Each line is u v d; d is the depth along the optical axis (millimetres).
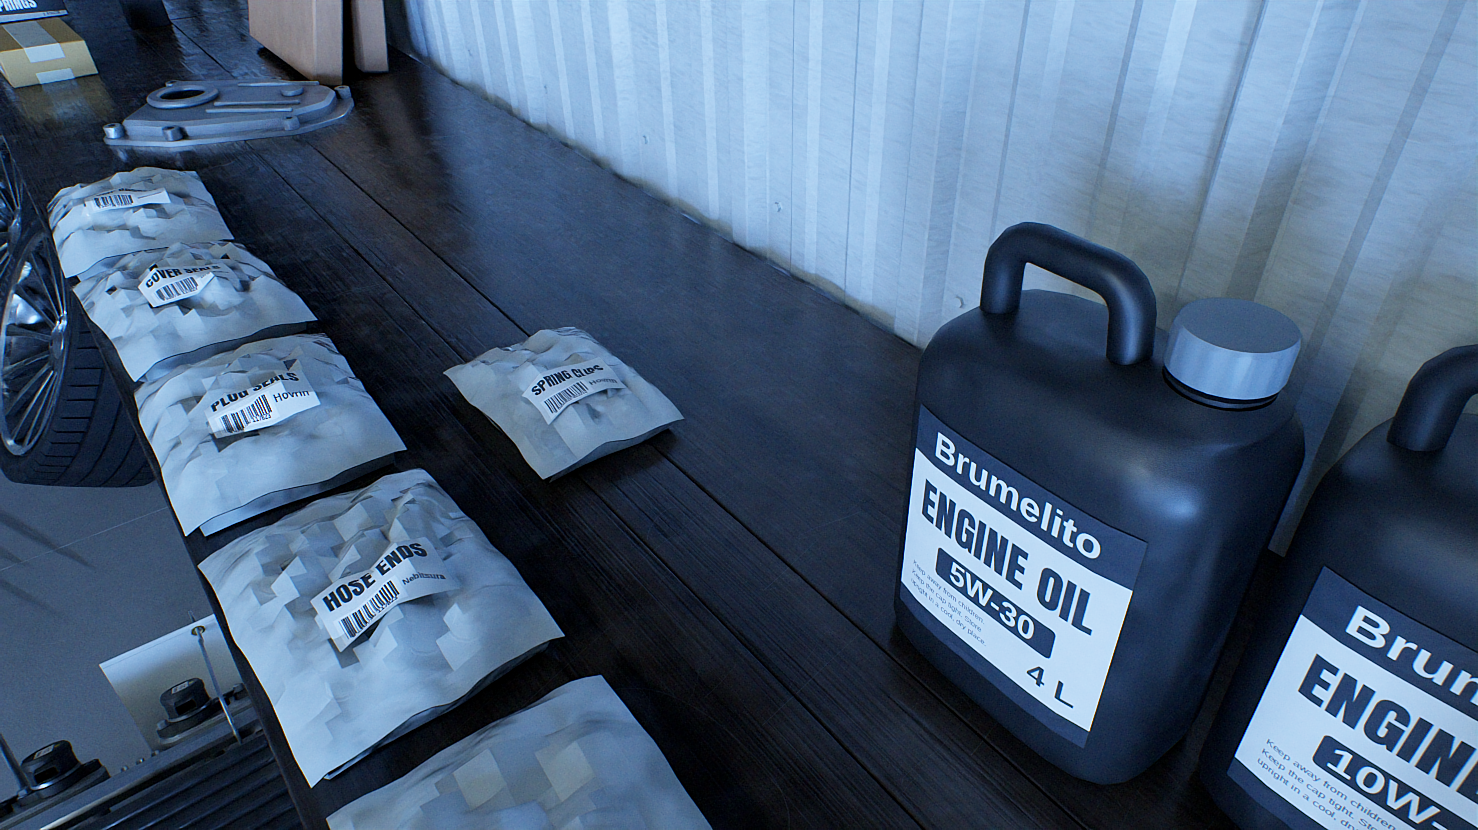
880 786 537
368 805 506
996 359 470
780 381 862
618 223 1137
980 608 529
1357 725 425
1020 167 757
